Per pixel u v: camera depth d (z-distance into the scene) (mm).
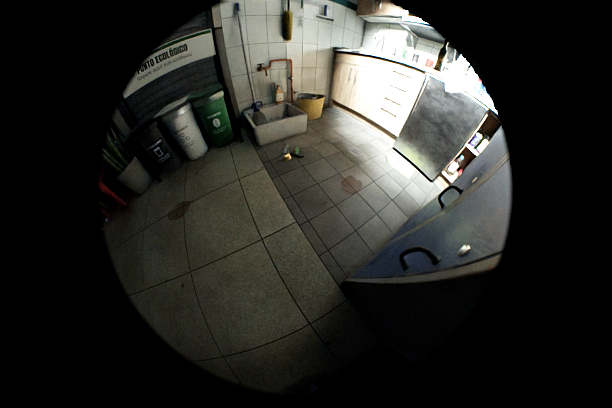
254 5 430
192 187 855
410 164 1096
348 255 630
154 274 437
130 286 315
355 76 1102
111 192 491
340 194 857
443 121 628
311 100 1268
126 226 562
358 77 1114
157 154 741
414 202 830
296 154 1081
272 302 485
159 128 664
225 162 1020
